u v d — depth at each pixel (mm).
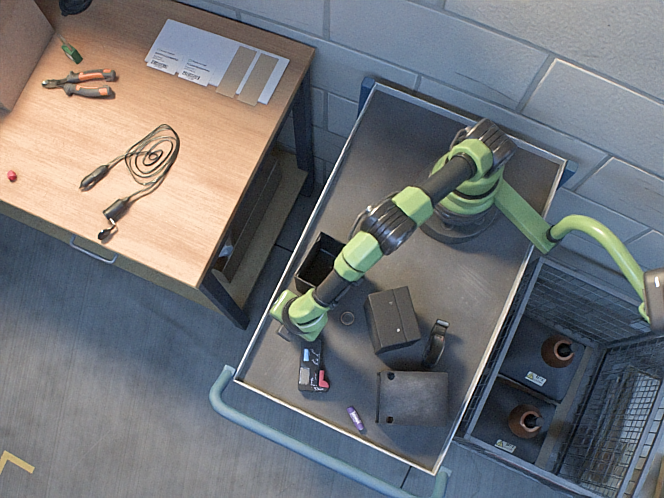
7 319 2239
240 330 2121
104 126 1329
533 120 1192
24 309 2236
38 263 2254
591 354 1886
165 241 1272
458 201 1052
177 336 2146
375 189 1240
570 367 1726
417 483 1974
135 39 1352
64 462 2135
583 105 1060
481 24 996
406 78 1271
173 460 2087
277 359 1217
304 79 1367
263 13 1277
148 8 1361
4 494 2147
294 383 1206
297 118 1572
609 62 918
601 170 1230
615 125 1064
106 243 1289
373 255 857
